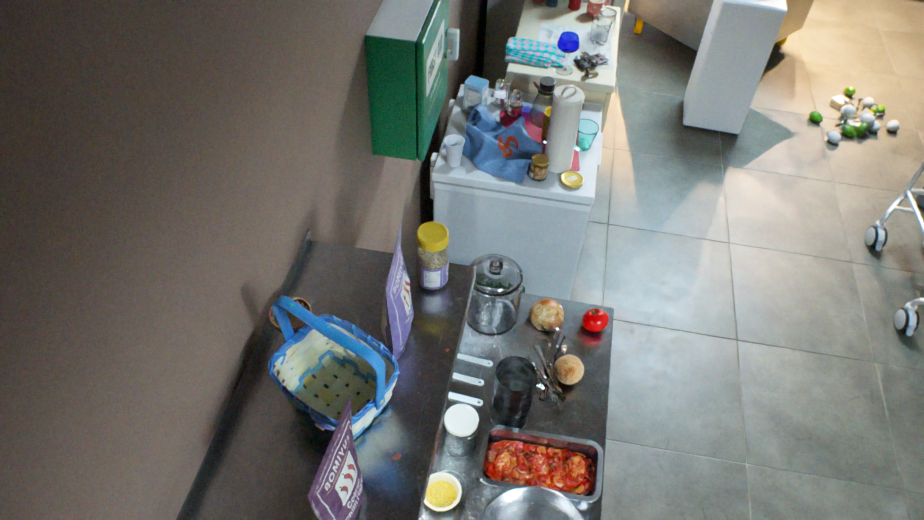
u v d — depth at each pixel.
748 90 3.937
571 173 2.565
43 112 0.659
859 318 3.315
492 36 3.703
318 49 1.373
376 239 2.143
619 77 4.513
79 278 0.754
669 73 4.569
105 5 0.722
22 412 0.696
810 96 4.476
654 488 2.724
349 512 1.060
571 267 2.775
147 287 0.894
